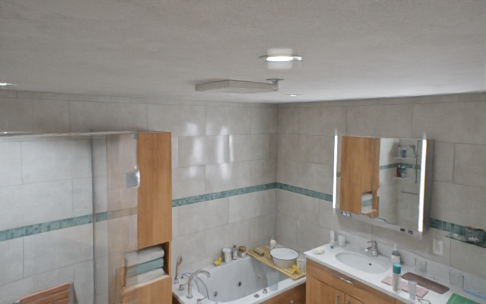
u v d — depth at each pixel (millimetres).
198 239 3346
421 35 671
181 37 678
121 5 493
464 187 2479
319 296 2900
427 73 1246
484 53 896
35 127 2413
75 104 2557
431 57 917
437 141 2593
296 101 3315
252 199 3768
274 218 4017
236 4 479
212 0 464
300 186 3700
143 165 2551
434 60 966
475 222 2449
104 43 751
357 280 2596
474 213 2449
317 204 3526
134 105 2835
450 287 2481
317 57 892
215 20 557
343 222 3287
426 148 2535
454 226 2546
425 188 2575
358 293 2597
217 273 3389
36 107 2409
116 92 2298
